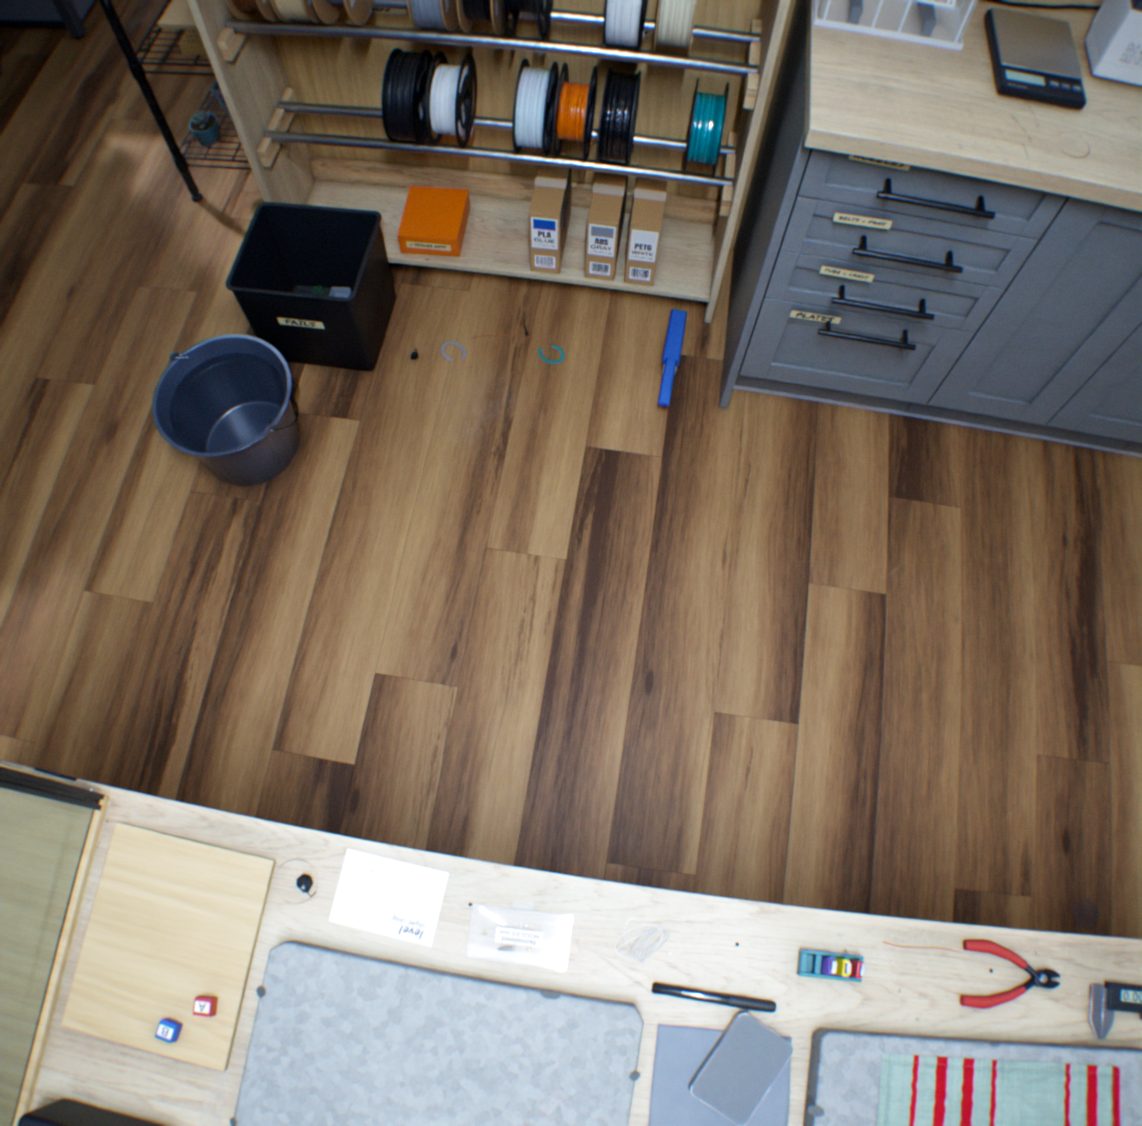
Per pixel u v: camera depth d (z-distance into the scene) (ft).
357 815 5.791
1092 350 5.483
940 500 6.690
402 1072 2.809
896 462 6.807
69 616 6.276
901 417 6.960
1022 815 5.801
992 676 6.172
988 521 6.628
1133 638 6.280
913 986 3.047
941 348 5.785
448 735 6.000
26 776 2.710
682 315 7.033
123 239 7.608
